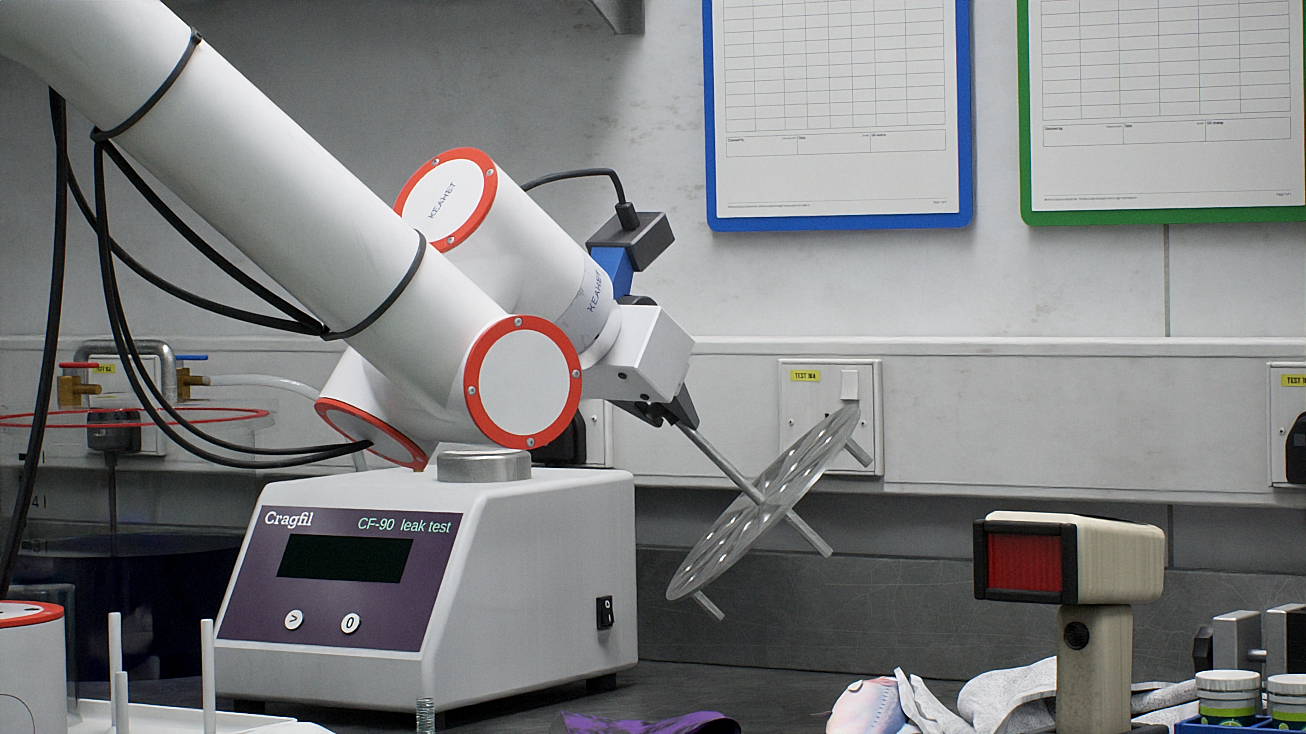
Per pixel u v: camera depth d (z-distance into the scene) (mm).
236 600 2369
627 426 2589
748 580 2554
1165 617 2365
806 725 2263
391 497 2346
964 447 2428
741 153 2559
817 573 2520
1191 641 2355
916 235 2494
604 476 2434
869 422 2460
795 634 2534
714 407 2545
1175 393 2335
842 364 2472
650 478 2580
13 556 1891
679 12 2599
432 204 2083
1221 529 2371
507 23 2689
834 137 2514
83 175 2949
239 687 2348
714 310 2595
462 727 2286
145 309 2917
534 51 2676
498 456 2377
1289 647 2008
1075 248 2422
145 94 1837
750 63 2551
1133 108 2378
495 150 2702
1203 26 2345
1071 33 2402
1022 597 1799
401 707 2271
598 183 2649
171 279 2899
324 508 2370
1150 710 2096
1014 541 1806
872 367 2457
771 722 2280
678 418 2251
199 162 1861
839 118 2510
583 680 2507
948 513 2490
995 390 2412
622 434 2592
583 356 2160
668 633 2597
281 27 2818
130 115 1842
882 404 2463
